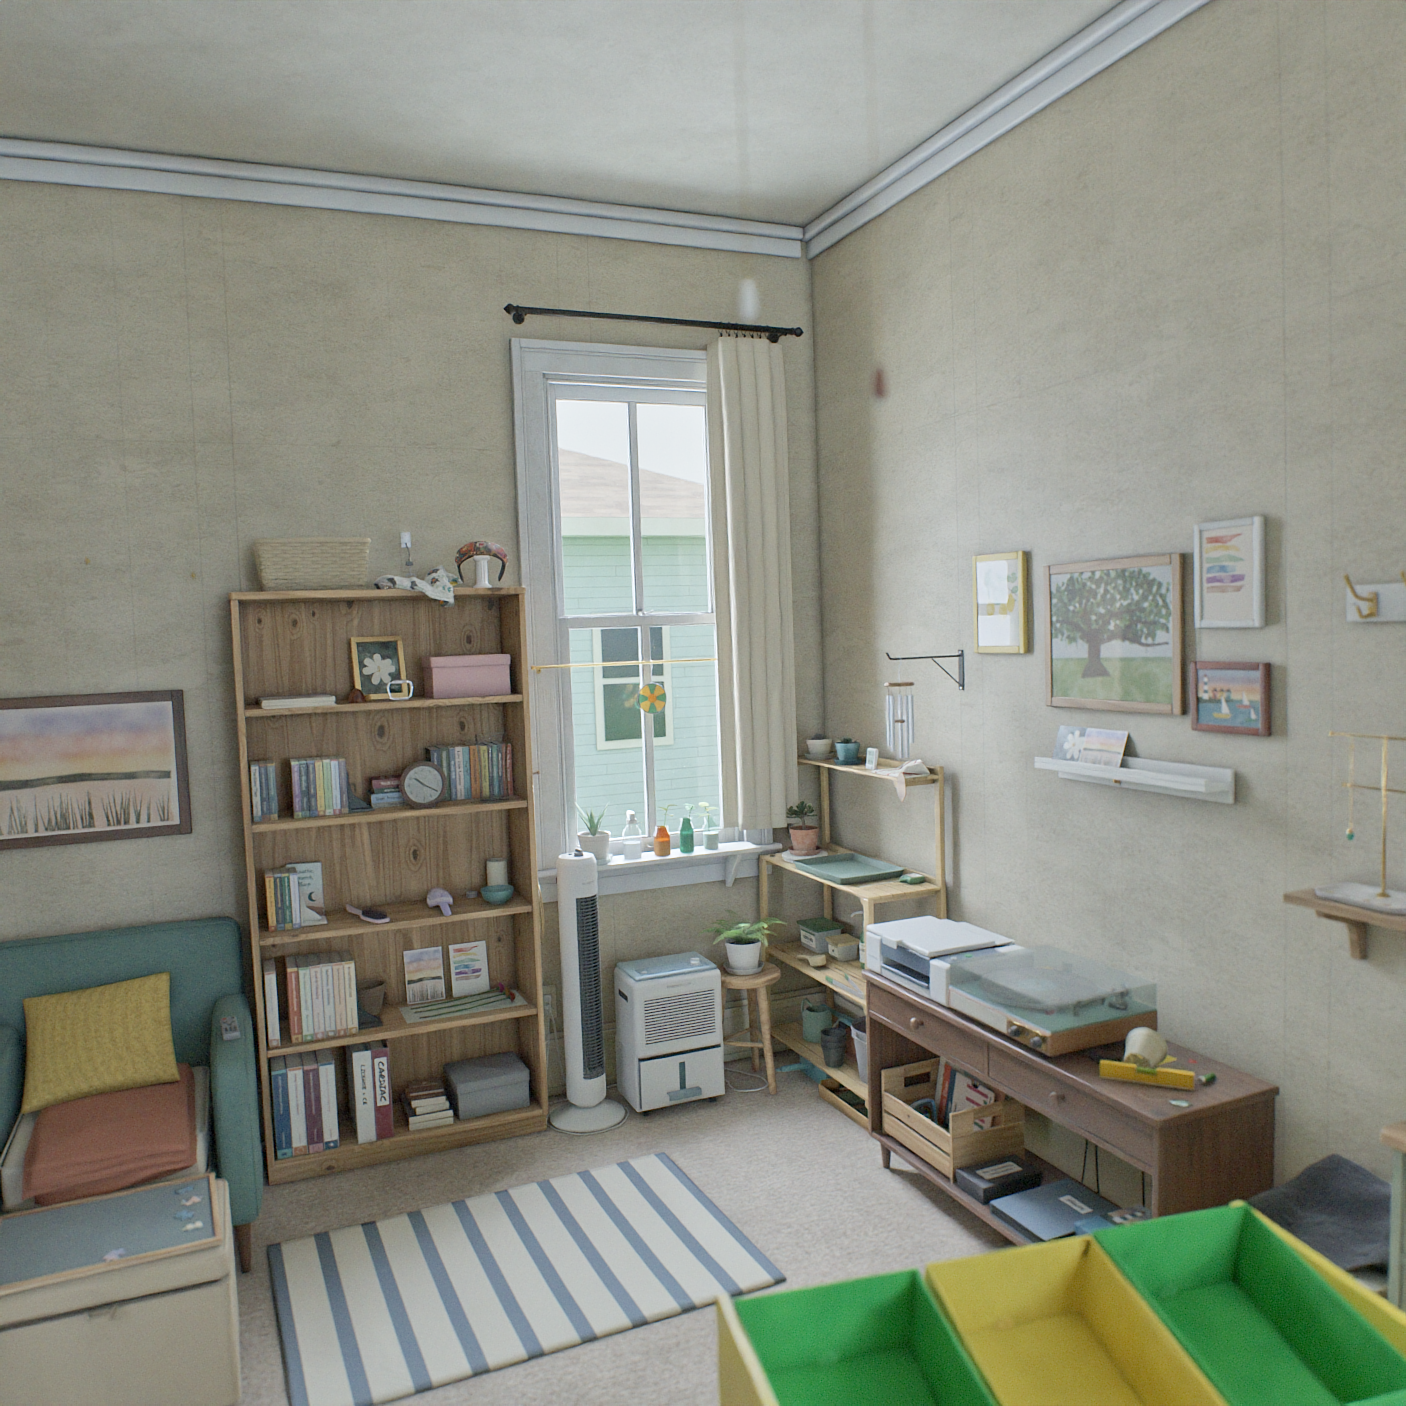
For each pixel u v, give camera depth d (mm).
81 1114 2896
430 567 3818
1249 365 2518
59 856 3417
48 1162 2660
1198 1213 1629
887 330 3866
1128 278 2836
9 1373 2179
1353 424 2291
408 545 3784
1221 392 2594
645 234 4038
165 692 3497
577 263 3968
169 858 3540
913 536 3796
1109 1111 2462
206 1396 2327
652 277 4079
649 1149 3609
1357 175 2244
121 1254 2305
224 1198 2573
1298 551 2431
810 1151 3556
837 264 4145
